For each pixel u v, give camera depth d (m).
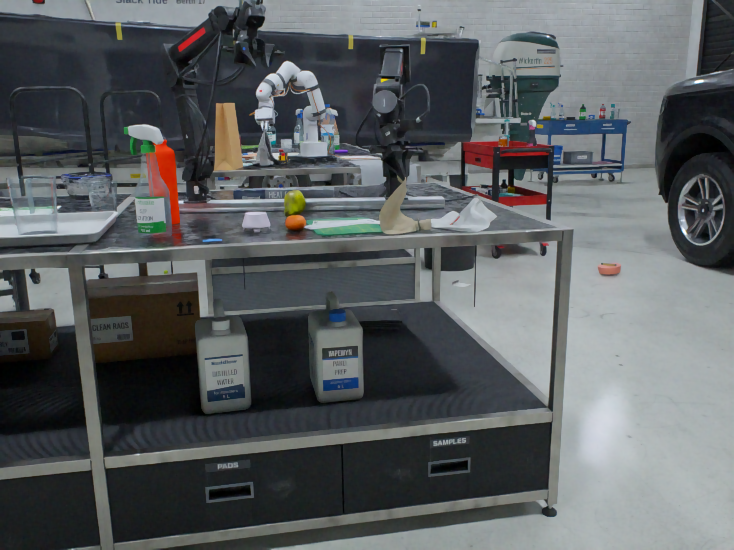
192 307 2.298
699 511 1.958
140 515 1.706
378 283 3.771
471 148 5.492
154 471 1.686
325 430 1.774
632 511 1.961
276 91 3.792
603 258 5.156
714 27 11.147
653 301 4.027
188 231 1.781
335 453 1.771
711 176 4.665
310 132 3.986
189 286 2.350
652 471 2.173
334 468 1.780
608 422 2.510
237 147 3.615
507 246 5.634
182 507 1.723
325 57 6.908
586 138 11.920
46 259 1.518
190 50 1.972
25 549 1.668
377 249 1.662
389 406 1.913
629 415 2.564
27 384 2.097
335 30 10.692
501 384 2.051
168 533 1.732
